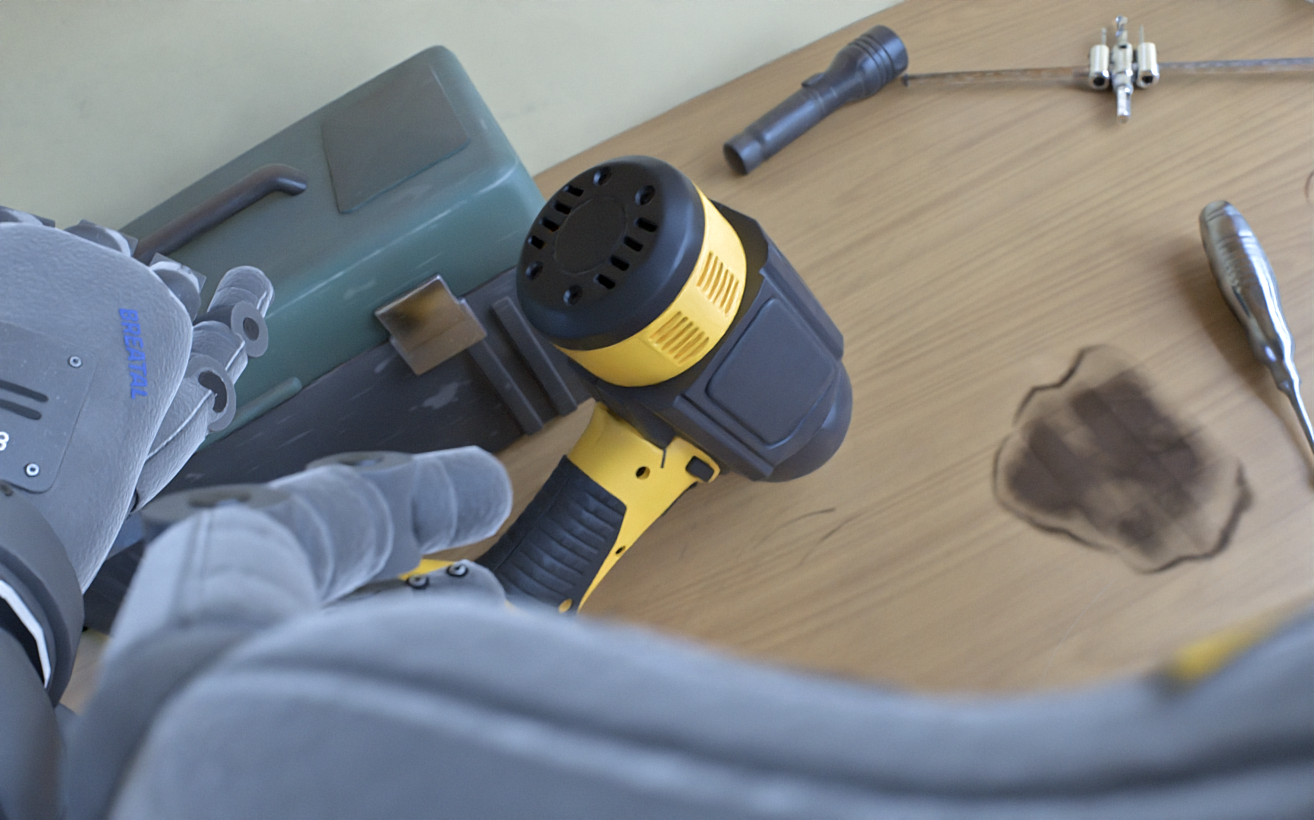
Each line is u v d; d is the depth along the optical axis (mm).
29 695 121
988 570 405
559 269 306
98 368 187
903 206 575
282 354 437
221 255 464
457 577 136
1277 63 532
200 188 533
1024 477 427
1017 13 674
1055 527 406
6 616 137
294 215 463
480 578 138
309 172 490
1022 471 429
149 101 593
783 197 619
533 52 670
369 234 424
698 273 295
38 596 140
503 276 461
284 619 61
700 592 448
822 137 649
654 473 362
